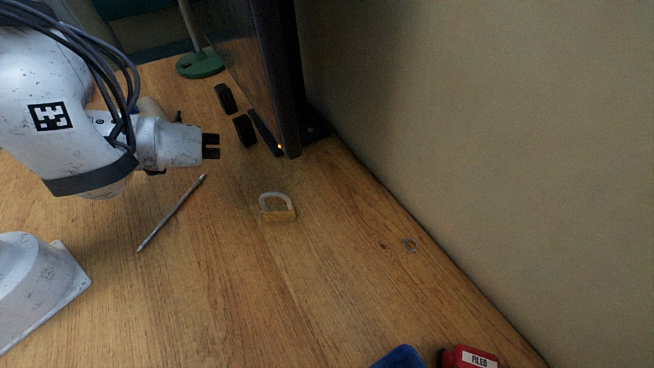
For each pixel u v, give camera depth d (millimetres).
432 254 438
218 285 419
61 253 427
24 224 502
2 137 251
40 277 378
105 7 1390
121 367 356
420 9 290
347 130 573
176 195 532
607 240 226
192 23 1699
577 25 186
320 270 428
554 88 213
